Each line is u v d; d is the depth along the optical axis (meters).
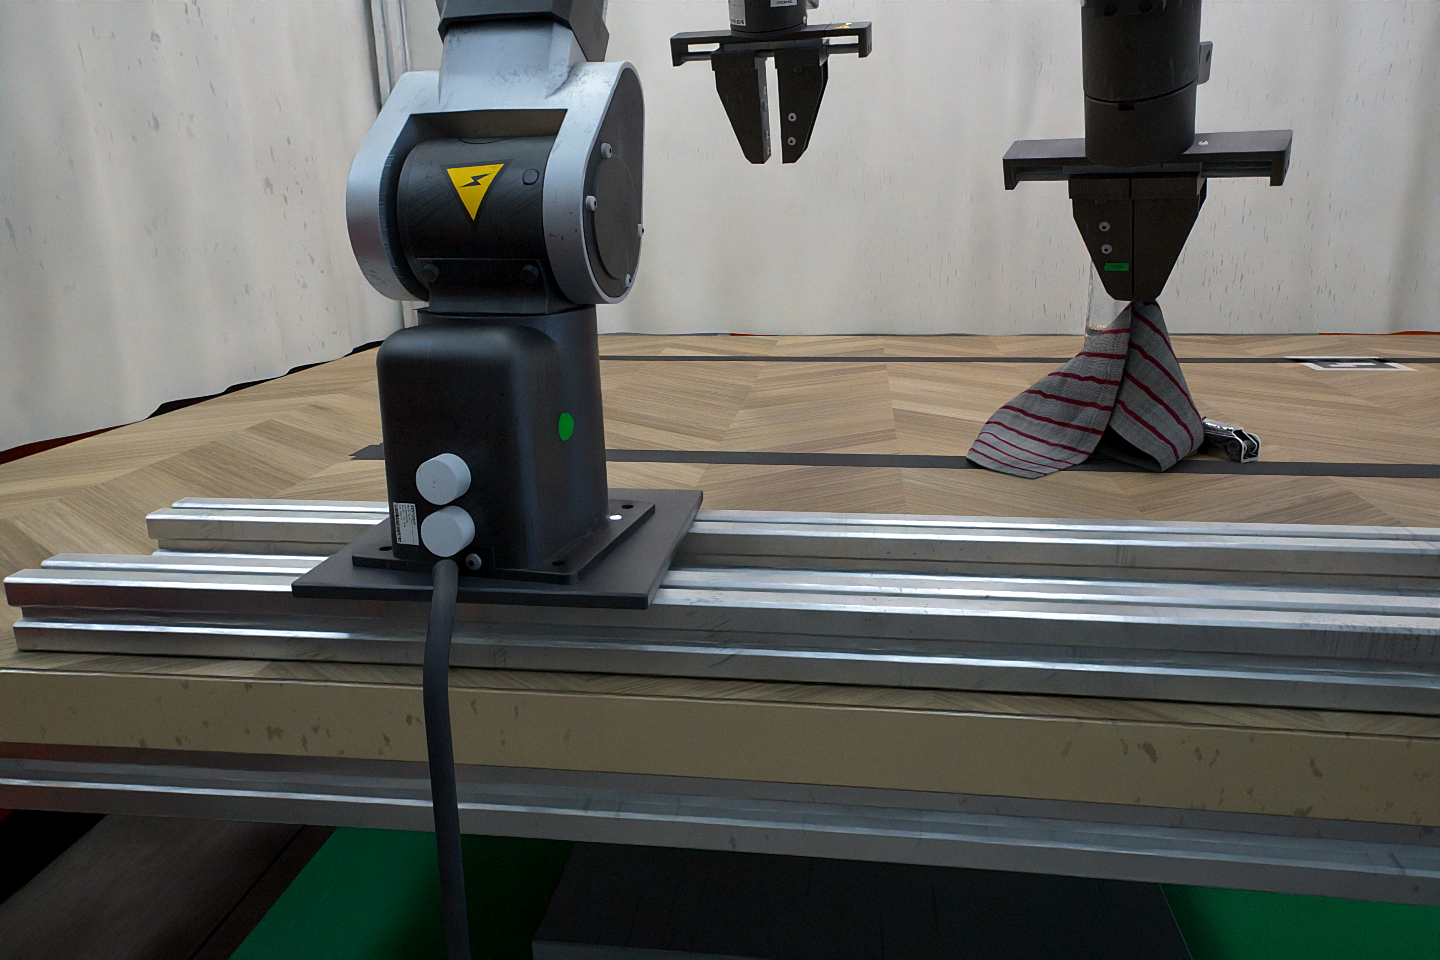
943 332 1.239
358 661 0.382
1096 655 0.349
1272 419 0.757
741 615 0.357
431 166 0.364
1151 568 0.414
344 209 1.171
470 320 0.363
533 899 0.994
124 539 0.531
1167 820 0.354
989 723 0.342
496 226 0.356
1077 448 0.653
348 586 0.363
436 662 0.309
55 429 0.759
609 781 0.379
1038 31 1.137
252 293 0.973
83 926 1.318
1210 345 1.109
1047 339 1.176
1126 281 0.634
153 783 0.409
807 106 0.780
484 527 0.361
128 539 0.531
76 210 0.756
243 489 0.618
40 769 0.421
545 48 0.372
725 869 0.752
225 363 0.954
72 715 0.390
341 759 0.392
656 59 1.195
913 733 0.347
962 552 0.422
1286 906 0.973
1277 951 0.917
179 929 1.307
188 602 0.385
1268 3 1.099
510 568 0.362
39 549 0.518
